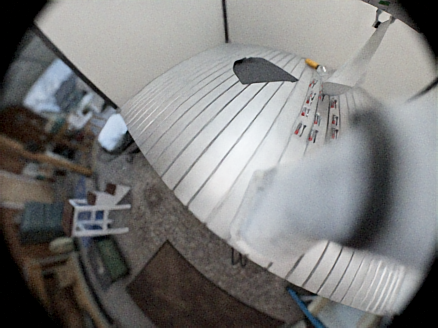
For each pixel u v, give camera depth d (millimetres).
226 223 192
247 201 196
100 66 240
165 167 257
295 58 486
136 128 345
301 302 296
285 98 311
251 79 374
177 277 610
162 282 581
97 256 461
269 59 475
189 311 442
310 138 231
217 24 539
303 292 421
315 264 125
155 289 540
